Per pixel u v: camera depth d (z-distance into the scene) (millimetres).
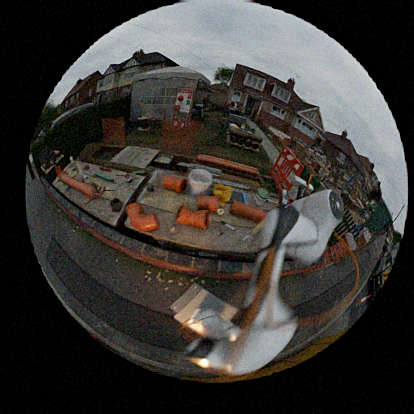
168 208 941
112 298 636
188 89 3242
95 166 1156
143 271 1081
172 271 1204
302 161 4732
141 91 3198
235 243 863
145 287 945
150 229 720
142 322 580
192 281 1176
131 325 476
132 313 620
